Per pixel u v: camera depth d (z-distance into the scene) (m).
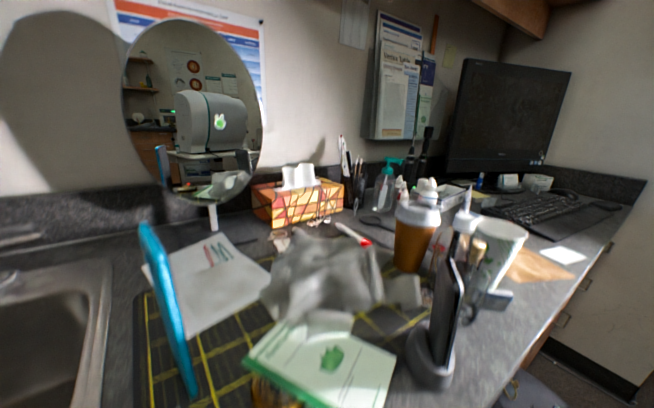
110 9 0.426
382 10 0.732
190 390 0.234
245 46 0.561
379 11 0.721
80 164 0.473
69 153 0.459
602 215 0.794
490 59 1.148
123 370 0.267
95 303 0.347
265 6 0.557
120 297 0.364
